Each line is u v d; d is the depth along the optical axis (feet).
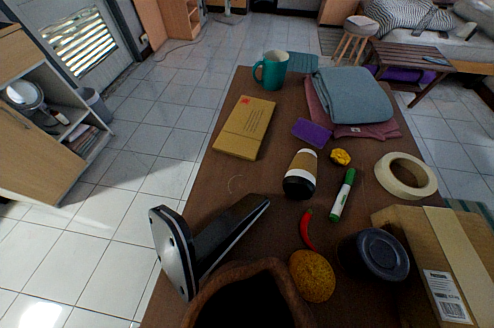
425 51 4.932
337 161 1.349
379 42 5.193
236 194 1.222
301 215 1.149
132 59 6.570
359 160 1.401
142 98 5.495
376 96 1.495
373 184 1.285
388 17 5.936
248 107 1.665
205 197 1.205
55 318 2.631
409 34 5.411
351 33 5.656
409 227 0.898
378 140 1.522
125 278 2.921
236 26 8.678
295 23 9.024
